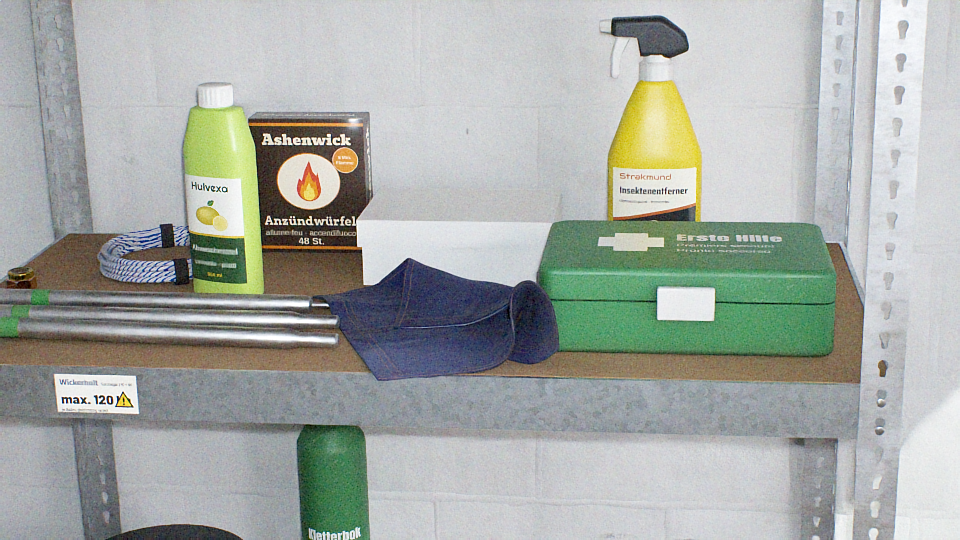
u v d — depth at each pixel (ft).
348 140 5.484
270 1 5.707
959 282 5.706
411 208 5.302
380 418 4.454
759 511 6.062
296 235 5.610
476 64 5.687
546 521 6.184
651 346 4.509
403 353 4.551
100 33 5.823
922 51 3.971
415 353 4.548
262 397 4.479
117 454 6.323
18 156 6.006
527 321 4.719
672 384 4.318
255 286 5.097
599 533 6.173
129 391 4.523
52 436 6.338
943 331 5.767
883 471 4.310
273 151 5.529
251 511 6.327
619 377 4.352
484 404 4.403
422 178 5.835
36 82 5.907
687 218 5.283
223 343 4.639
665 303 4.436
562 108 5.696
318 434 5.806
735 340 4.473
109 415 4.554
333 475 5.812
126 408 4.540
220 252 5.055
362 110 5.784
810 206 5.691
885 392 4.251
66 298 5.017
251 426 6.215
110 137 5.943
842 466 5.966
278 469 6.257
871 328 4.196
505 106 5.719
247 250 5.045
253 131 5.517
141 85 5.861
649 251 4.621
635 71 5.620
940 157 5.583
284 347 4.624
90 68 5.866
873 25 5.476
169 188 5.968
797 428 4.311
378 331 4.748
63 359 4.591
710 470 6.036
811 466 5.897
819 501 6.017
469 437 6.115
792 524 6.061
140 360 4.571
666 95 5.206
